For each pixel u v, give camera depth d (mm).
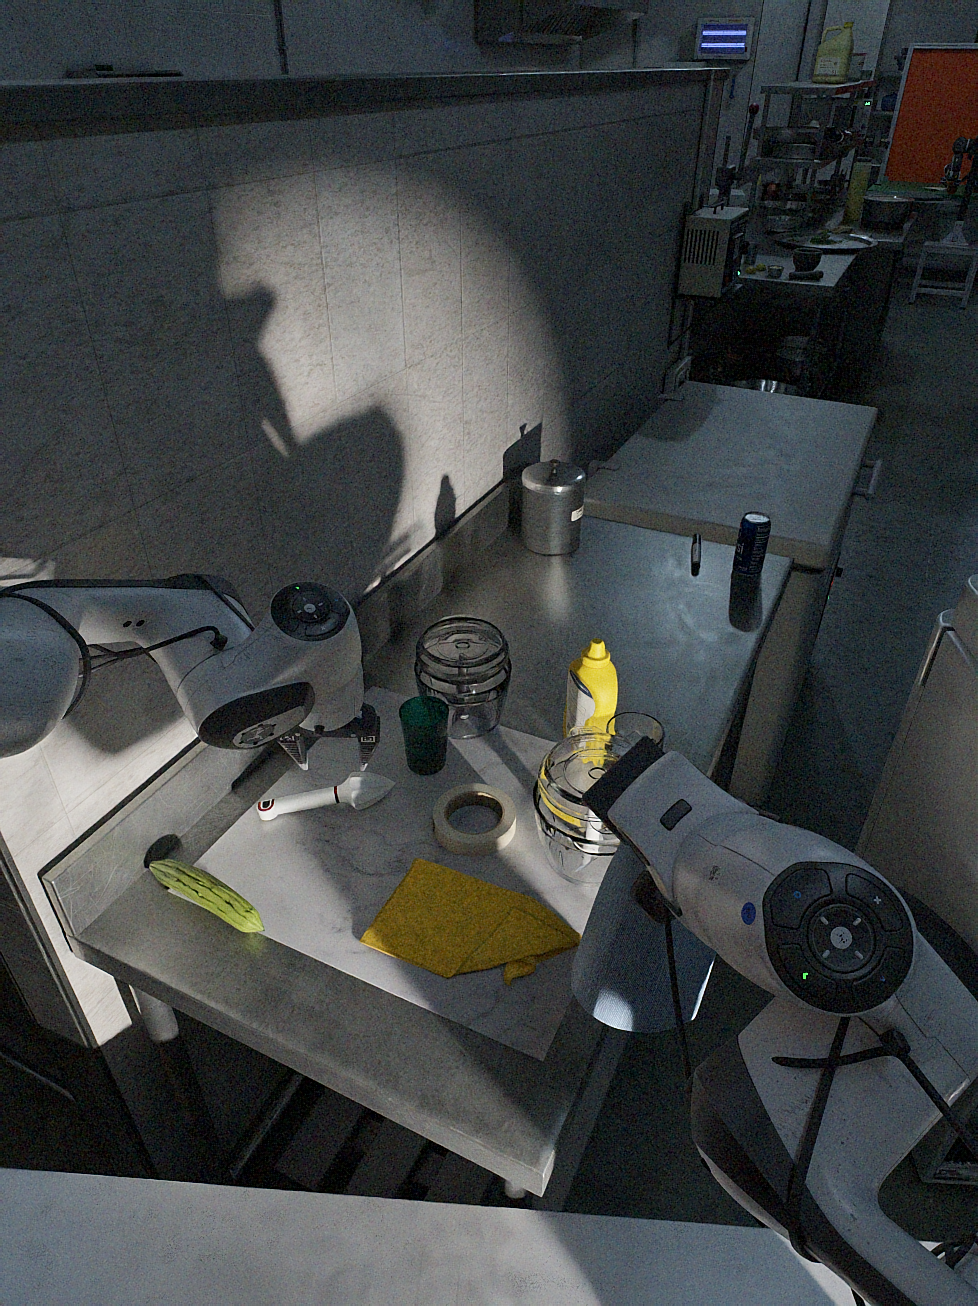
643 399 2755
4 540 831
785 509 2003
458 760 1279
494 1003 951
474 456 1732
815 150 5034
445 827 1133
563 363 2045
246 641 777
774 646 2027
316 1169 1522
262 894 1072
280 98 995
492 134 1475
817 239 4665
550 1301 840
